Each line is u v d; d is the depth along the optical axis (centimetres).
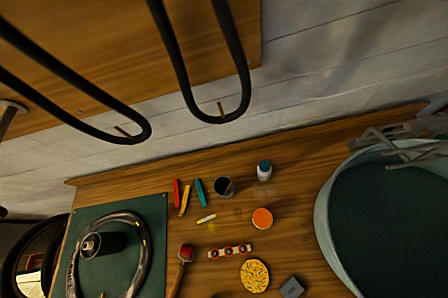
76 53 26.6
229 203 59.8
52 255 94.1
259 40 28.4
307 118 55.5
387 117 56.4
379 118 56.4
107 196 73.2
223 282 50.7
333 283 44.9
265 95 43.2
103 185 76.1
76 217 72.1
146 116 44.7
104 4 21.7
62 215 128.5
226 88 39.4
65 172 69.8
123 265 59.3
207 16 24.3
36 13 21.7
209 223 58.6
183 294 51.9
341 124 56.8
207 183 64.8
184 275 53.9
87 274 61.0
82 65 28.5
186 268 54.6
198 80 34.3
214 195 62.2
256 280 48.3
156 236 60.7
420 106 52.7
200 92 39.5
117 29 24.4
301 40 31.1
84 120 43.2
